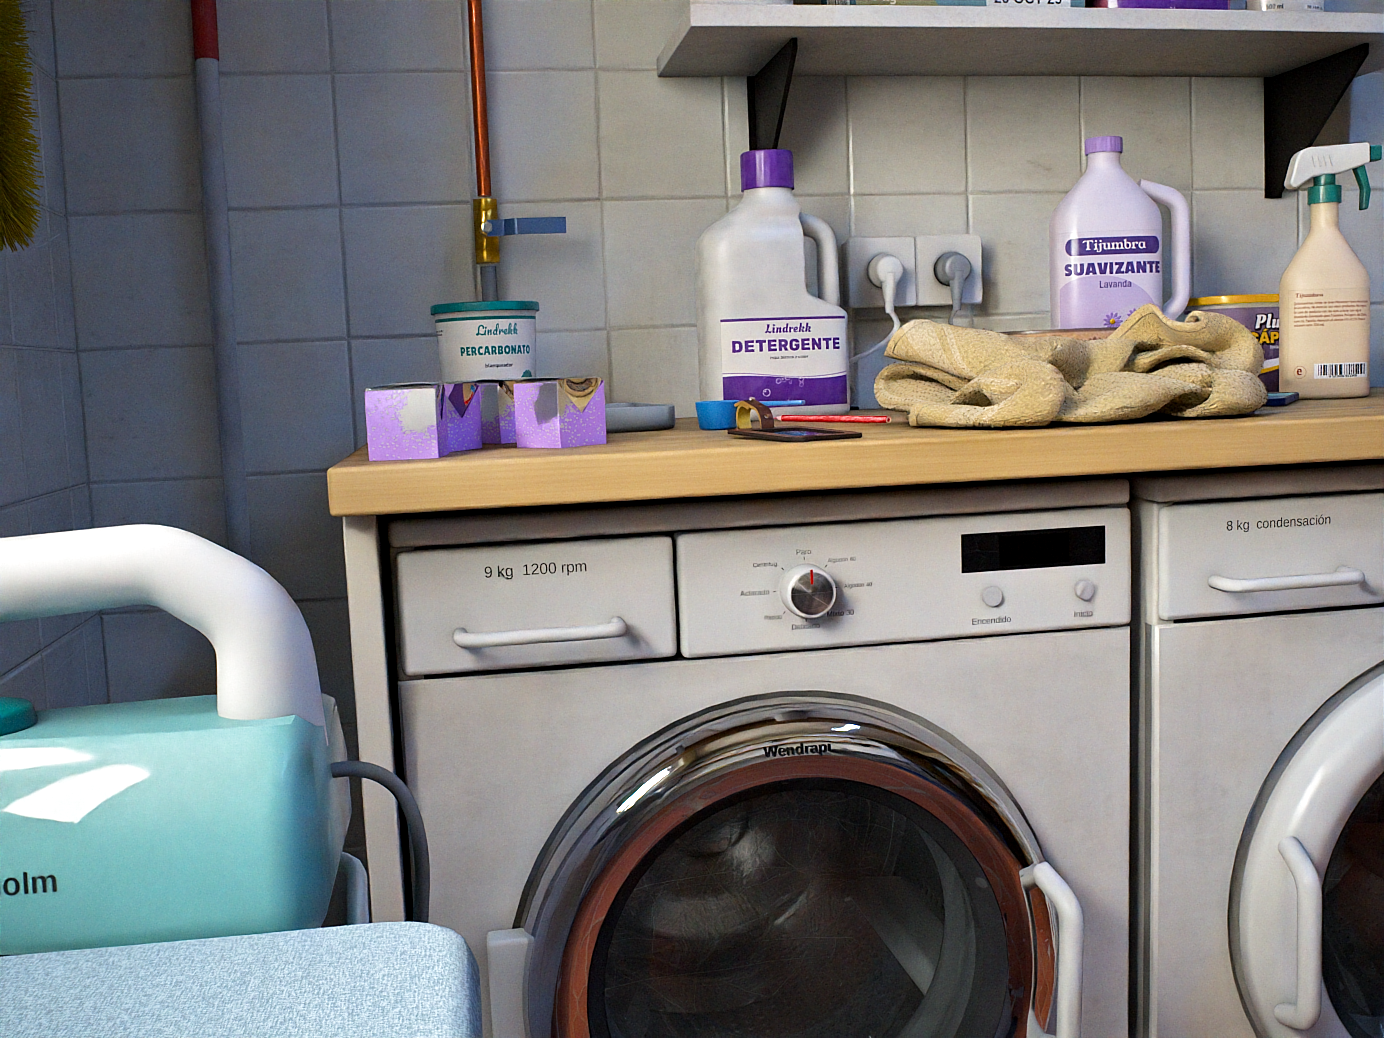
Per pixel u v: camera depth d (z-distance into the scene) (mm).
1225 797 1160
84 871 446
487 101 1581
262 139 1545
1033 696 1126
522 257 1606
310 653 496
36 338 1391
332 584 1610
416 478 962
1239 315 1563
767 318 1438
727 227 1431
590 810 1049
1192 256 1744
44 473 1394
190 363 1558
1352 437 1078
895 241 1634
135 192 1528
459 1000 386
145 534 479
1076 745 1137
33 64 1430
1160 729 1143
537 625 1049
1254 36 1499
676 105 1616
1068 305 1542
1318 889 1083
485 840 1064
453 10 1564
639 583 1058
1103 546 1117
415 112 1569
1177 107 1718
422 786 1051
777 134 1539
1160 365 1227
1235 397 1102
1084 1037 1168
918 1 1472
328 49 1547
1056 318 1559
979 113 1677
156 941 449
